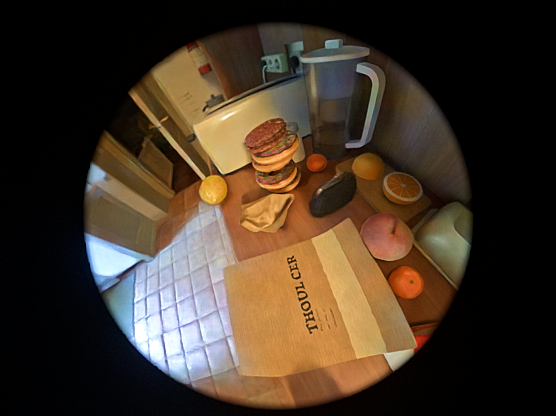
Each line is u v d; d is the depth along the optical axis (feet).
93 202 3.397
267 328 0.715
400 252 0.596
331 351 0.593
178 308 3.740
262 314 0.759
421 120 0.708
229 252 4.341
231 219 1.188
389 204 0.880
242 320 0.782
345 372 0.536
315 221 0.999
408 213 0.815
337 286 0.742
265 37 1.500
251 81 2.049
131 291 4.398
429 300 0.588
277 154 0.826
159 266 4.712
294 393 0.532
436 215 0.661
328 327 0.655
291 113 1.228
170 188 6.583
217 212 5.338
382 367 0.505
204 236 4.902
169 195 6.526
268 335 0.694
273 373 0.596
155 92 3.546
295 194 1.162
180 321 3.522
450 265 0.561
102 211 3.644
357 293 0.675
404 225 0.625
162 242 5.286
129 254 4.208
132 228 4.611
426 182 0.887
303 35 1.041
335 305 0.699
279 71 1.620
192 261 4.486
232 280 0.920
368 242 0.681
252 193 1.284
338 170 1.141
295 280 0.820
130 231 4.466
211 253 4.474
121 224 4.202
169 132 3.026
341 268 0.772
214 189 1.143
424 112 0.665
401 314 0.497
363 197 0.990
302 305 0.741
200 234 4.995
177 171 8.042
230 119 1.065
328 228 0.949
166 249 5.058
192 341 3.179
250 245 1.022
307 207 1.073
